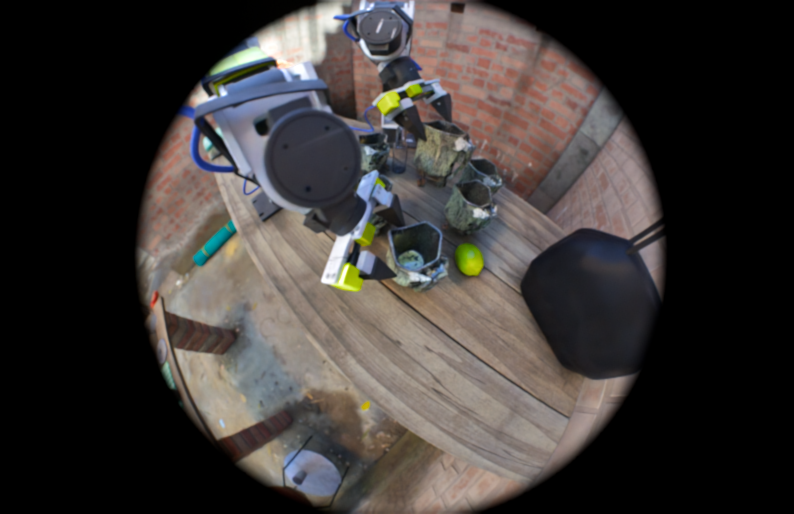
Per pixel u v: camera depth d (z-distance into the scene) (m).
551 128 0.874
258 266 0.325
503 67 0.765
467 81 1.015
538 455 0.161
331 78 1.372
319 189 0.086
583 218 0.673
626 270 0.127
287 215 0.398
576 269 0.195
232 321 1.077
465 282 0.344
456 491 0.250
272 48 0.697
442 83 1.145
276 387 0.905
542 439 0.180
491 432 0.202
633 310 0.115
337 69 1.328
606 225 0.461
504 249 0.392
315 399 0.912
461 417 0.220
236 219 0.385
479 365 0.265
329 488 0.466
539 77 0.661
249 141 0.079
